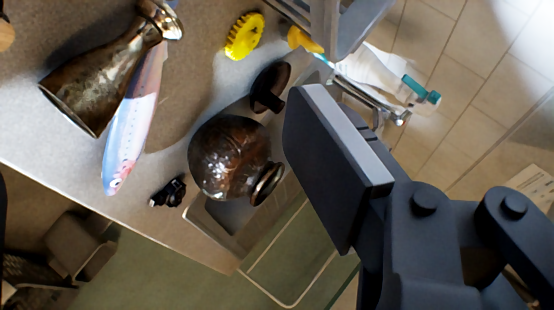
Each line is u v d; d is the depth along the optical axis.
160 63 0.436
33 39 0.310
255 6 0.556
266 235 2.164
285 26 0.628
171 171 0.648
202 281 2.112
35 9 0.295
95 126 0.331
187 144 0.639
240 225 1.217
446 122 0.995
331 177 0.093
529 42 0.635
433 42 0.804
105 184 0.469
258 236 1.500
